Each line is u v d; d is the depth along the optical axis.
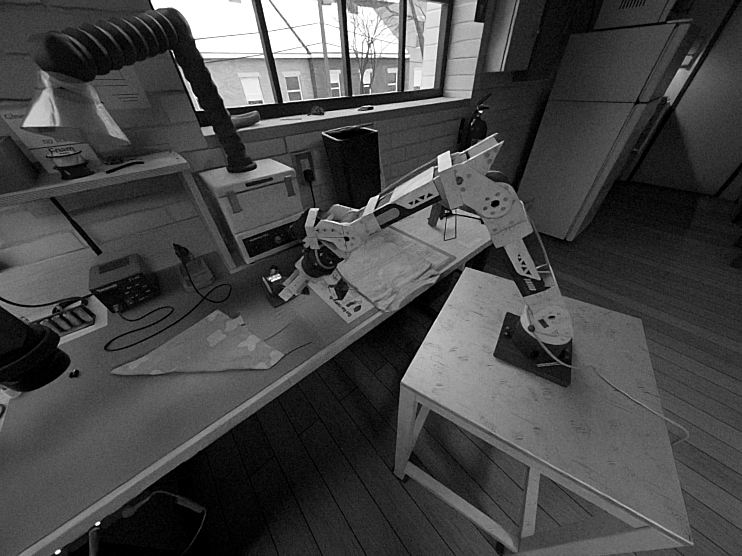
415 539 0.882
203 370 0.525
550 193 2.221
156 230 0.779
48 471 0.402
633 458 0.403
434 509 0.941
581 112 1.848
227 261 0.795
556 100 1.927
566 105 1.893
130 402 0.485
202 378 0.519
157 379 0.521
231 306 0.681
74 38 0.388
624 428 0.437
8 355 0.339
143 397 0.492
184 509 0.837
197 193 0.660
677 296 1.753
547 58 1.688
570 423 0.446
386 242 0.888
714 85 2.697
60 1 0.528
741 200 2.434
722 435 1.096
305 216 0.468
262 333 0.606
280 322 0.631
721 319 1.585
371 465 1.053
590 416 0.454
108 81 0.614
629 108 1.668
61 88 0.375
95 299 0.725
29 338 0.360
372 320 0.630
